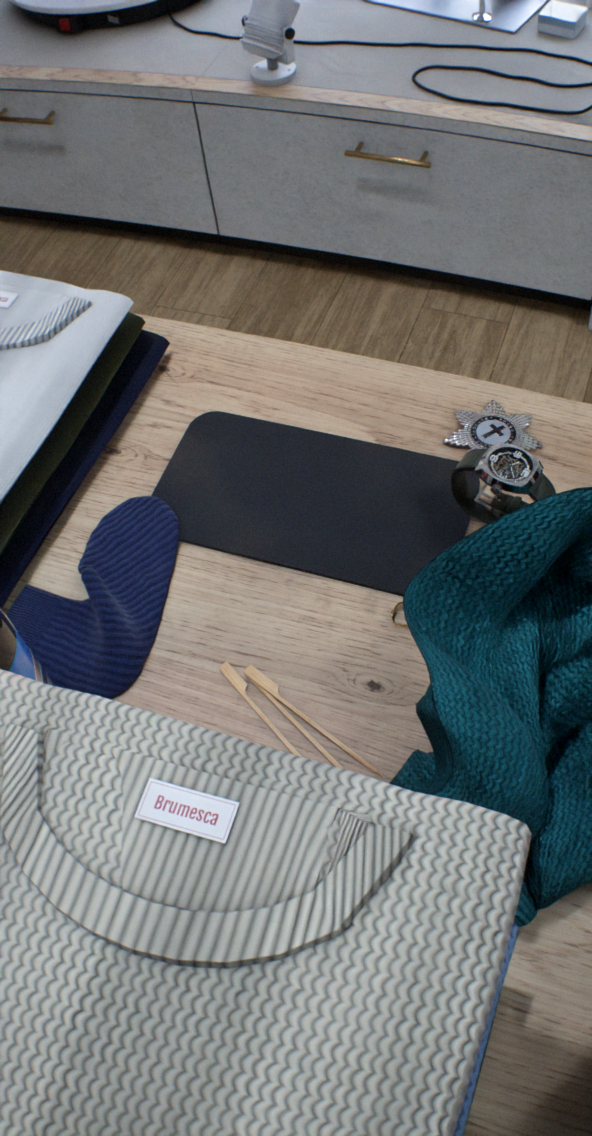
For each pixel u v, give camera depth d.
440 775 0.578
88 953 0.368
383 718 0.661
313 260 2.194
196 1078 0.340
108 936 0.368
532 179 1.764
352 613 0.708
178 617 0.716
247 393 0.833
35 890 0.382
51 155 2.101
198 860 0.387
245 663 0.692
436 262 2.010
